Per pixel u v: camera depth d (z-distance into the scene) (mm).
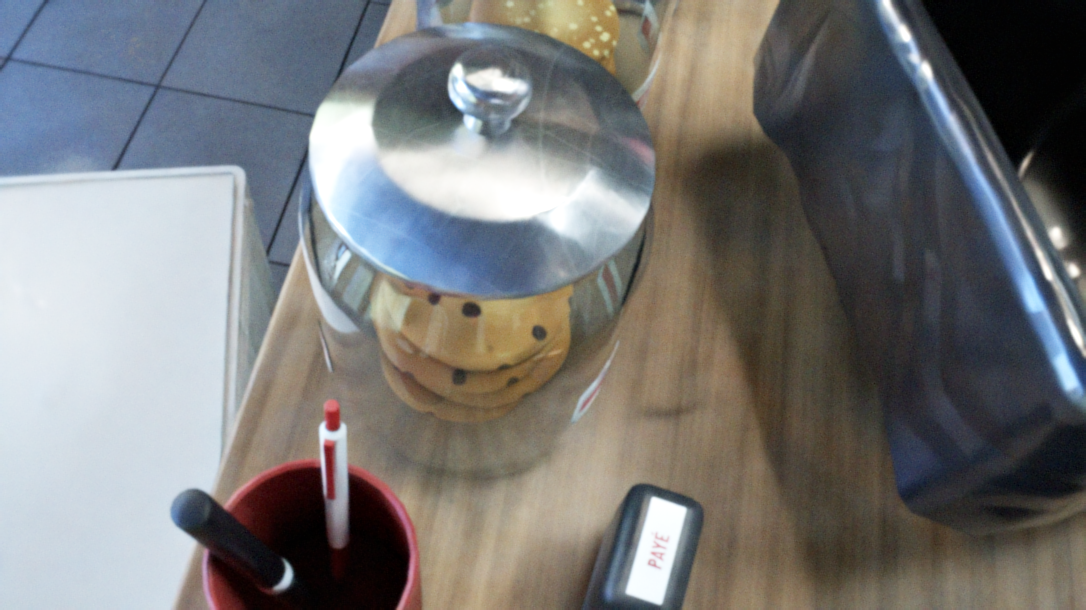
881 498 451
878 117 370
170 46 1724
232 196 1063
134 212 1043
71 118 1614
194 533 275
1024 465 313
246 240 1111
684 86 575
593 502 434
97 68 1679
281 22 1785
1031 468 311
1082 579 440
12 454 885
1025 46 495
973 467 338
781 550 432
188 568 396
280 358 452
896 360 377
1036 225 305
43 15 1732
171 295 996
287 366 450
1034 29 480
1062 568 442
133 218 1039
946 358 342
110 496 878
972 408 333
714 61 590
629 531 350
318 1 1825
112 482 885
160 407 931
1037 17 473
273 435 431
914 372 364
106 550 852
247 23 1775
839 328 498
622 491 438
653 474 444
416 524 418
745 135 561
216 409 937
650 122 557
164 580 845
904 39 351
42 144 1578
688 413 462
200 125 1637
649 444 452
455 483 430
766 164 551
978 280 321
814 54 417
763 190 541
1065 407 283
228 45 1740
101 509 870
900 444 379
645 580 340
